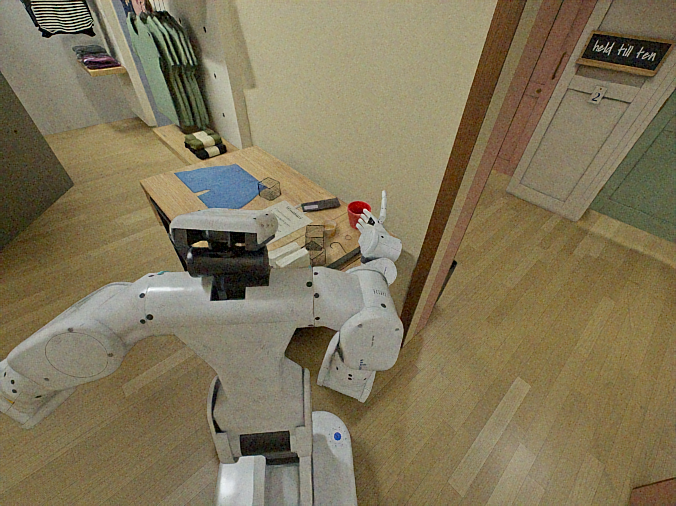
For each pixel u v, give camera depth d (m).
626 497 1.438
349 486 1.122
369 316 0.473
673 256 2.693
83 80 3.923
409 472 1.473
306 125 1.655
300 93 1.572
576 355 1.959
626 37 2.217
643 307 2.265
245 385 0.576
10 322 1.979
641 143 2.416
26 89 3.636
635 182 2.554
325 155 1.649
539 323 2.126
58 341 0.432
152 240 2.589
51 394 0.524
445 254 1.485
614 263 2.599
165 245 2.551
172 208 1.462
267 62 1.661
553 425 1.651
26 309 2.053
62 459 1.461
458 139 1.043
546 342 2.019
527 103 2.865
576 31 2.404
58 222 2.712
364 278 0.548
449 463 1.506
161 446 1.513
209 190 1.582
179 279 0.474
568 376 1.855
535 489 1.445
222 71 1.913
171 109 2.127
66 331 0.428
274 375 0.565
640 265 2.593
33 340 0.431
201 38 1.922
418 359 1.897
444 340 2.000
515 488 1.445
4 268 2.305
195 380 1.752
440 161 1.146
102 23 3.474
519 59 0.909
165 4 2.082
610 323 2.149
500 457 1.534
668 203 2.464
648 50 2.172
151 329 0.463
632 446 1.594
